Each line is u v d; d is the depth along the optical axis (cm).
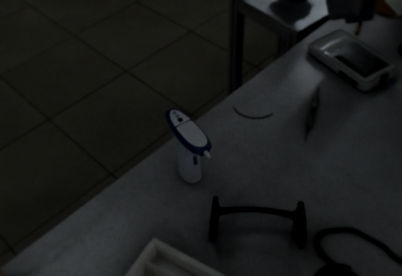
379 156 87.6
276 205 81.0
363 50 106.0
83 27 255.7
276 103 98.8
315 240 75.5
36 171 185.9
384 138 90.7
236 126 94.6
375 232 76.5
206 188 84.1
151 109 208.2
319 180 84.3
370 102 97.8
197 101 210.6
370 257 73.5
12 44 247.2
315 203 80.9
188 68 227.3
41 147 194.9
